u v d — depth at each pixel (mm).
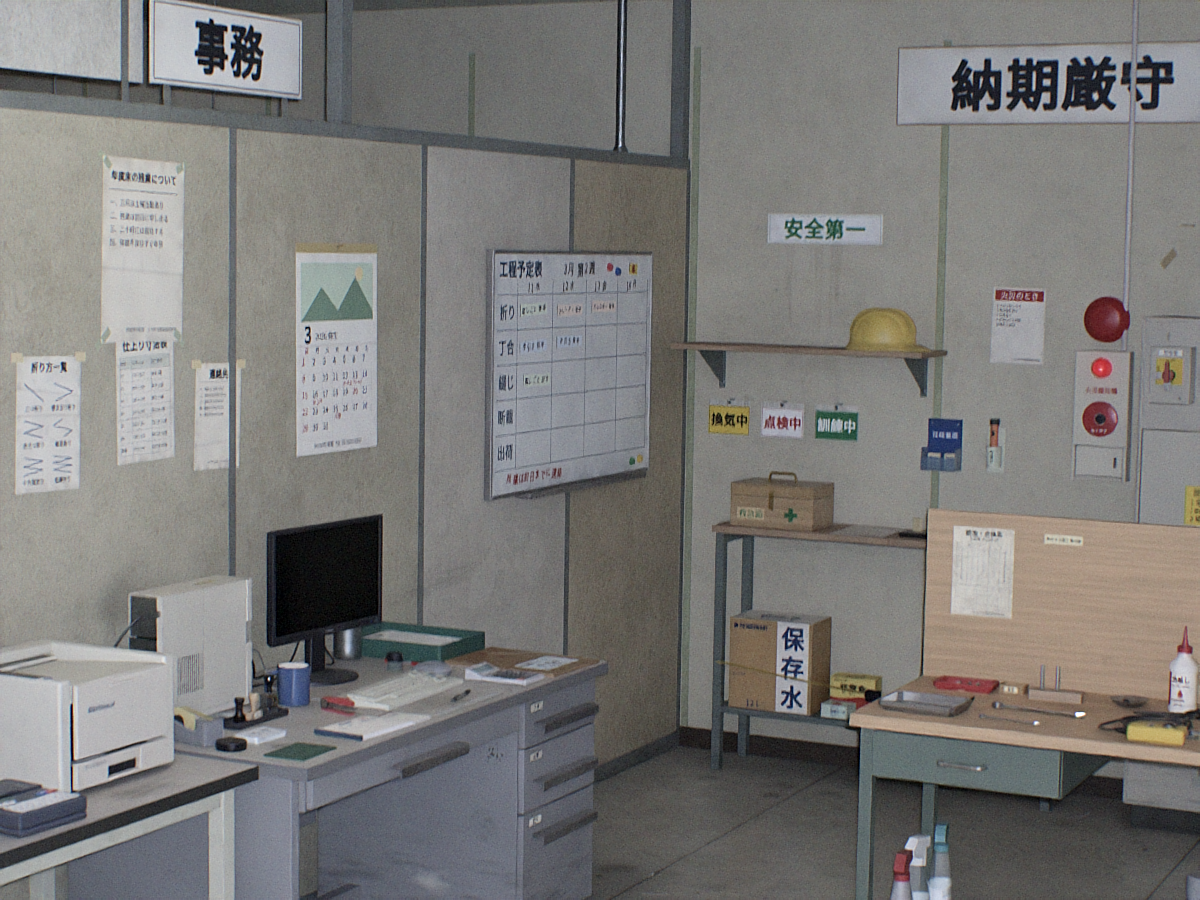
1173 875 6387
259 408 5558
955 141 7350
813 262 7610
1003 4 7240
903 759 4799
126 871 4842
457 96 8191
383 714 5096
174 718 4807
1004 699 5008
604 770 7444
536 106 8046
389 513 6138
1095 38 7112
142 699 4457
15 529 4774
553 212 6897
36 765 4288
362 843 5714
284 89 5590
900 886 4897
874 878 6324
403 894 5669
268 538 5305
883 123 7458
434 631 6031
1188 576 4977
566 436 7018
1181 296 7053
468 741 5224
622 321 7330
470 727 5229
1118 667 5065
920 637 7539
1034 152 7232
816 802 7191
